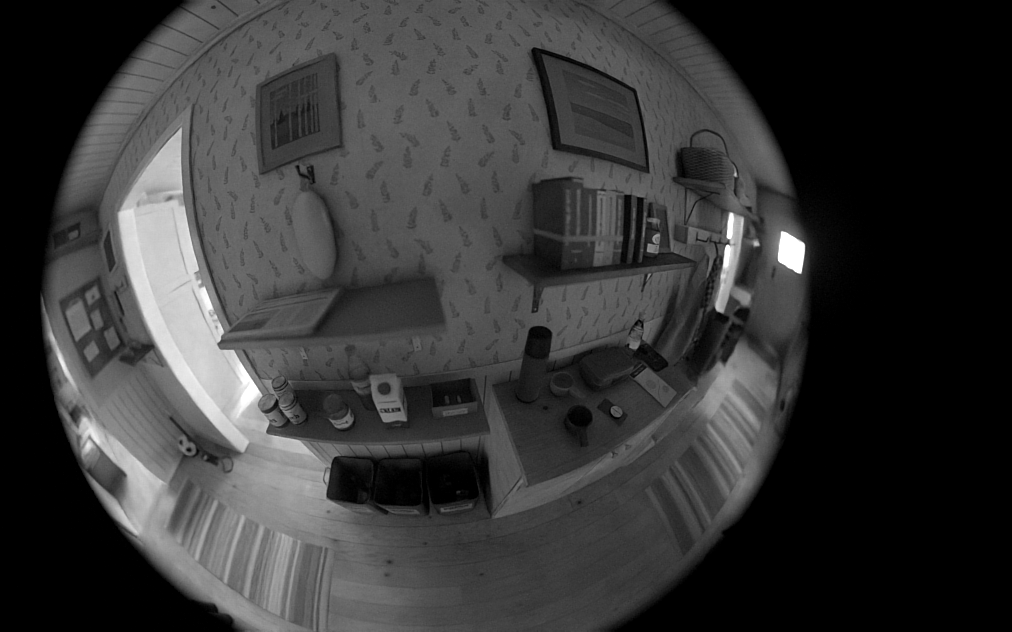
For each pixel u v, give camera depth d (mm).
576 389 537
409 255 525
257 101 292
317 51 263
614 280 579
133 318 537
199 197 390
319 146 383
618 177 432
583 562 297
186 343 1043
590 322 644
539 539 546
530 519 682
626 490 570
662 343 652
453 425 544
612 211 343
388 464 935
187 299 1110
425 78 338
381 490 790
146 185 343
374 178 444
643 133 334
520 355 678
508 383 693
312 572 384
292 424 556
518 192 467
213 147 333
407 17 232
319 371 671
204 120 276
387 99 360
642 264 378
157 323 642
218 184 389
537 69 306
